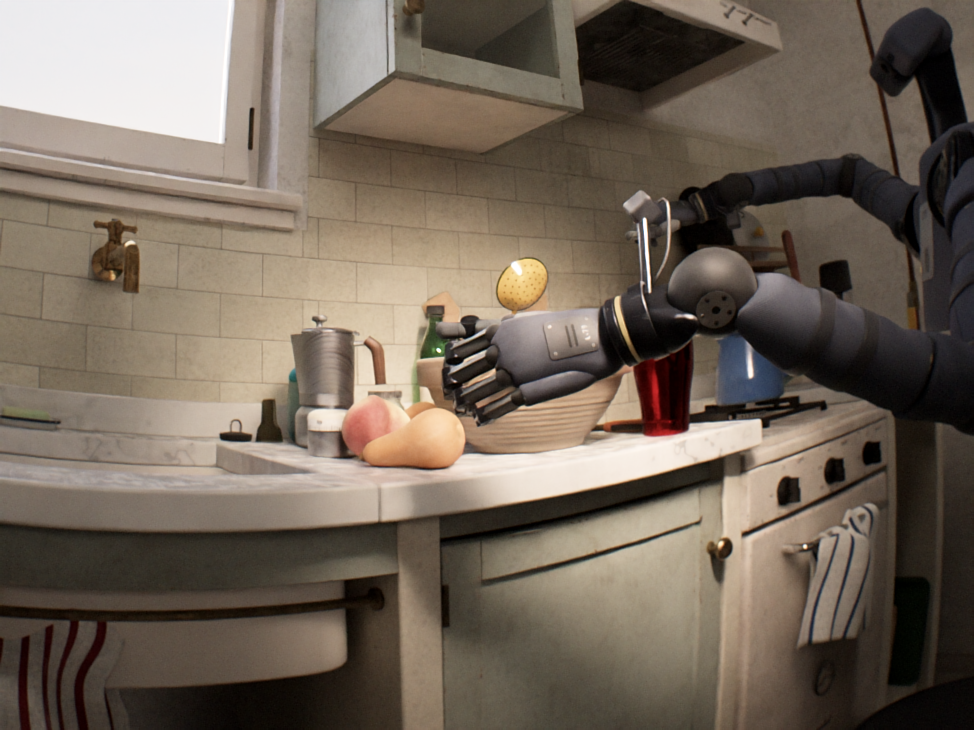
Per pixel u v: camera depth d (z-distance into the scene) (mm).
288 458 863
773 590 883
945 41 975
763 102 2277
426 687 612
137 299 1164
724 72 1723
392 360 1356
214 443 1048
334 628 645
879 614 999
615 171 1813
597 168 1784
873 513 971
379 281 1401
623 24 1588
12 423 918
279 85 1443
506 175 1637
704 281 540
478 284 1508
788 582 904
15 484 486
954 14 1739
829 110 2081
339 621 654
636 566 805
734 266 543
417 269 1450
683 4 1443
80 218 1160
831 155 2047
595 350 573
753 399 1275
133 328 1143
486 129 1465
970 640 1191
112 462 960
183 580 554
